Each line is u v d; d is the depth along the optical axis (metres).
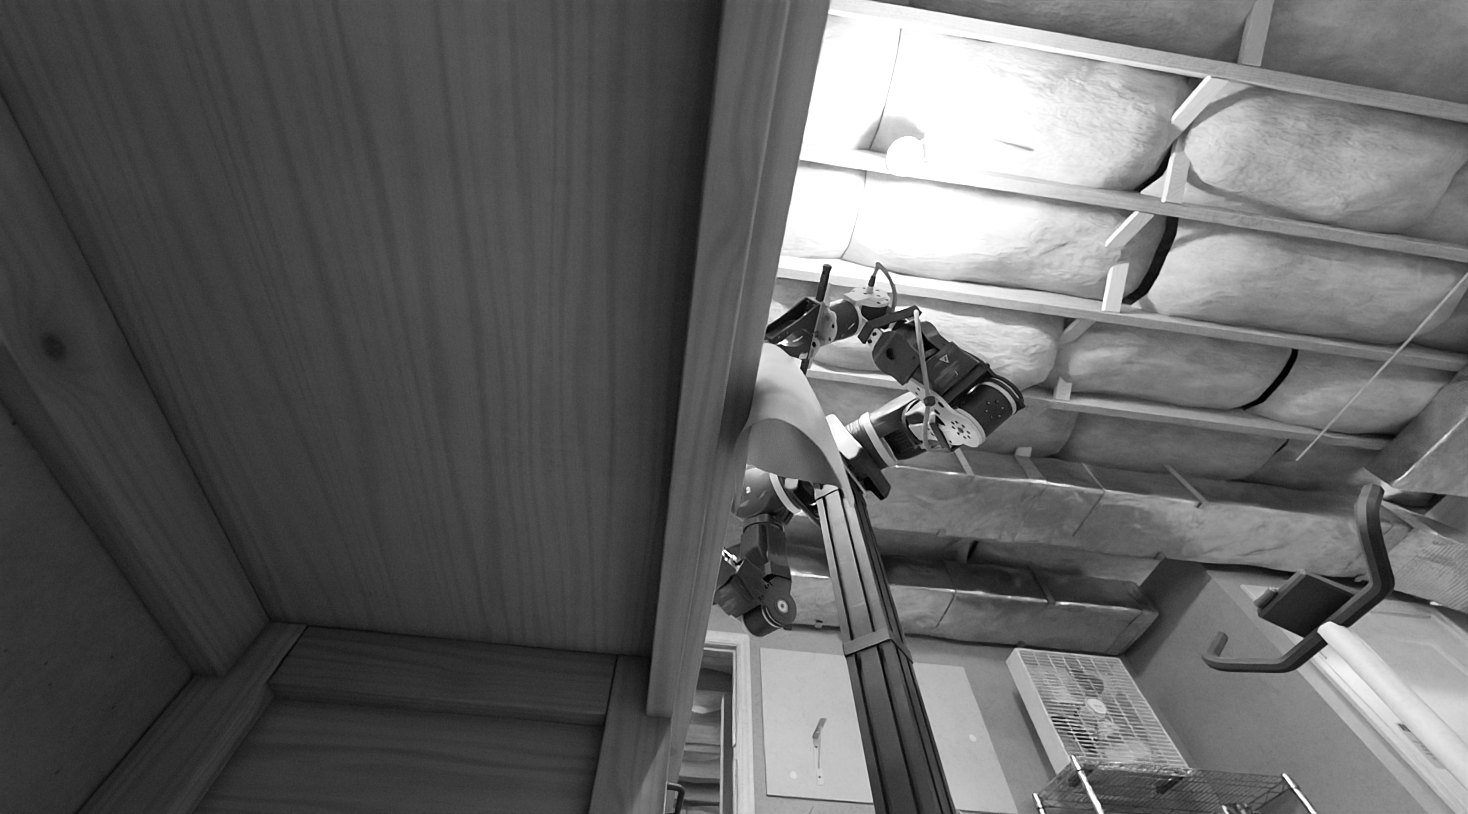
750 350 0.536
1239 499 2.446
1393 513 2.538
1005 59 1.777
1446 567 2.468
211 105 0.425
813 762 2.337
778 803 2.201
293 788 0.655
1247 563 2.615
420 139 0.436
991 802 2.302
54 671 0.545
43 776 0.546
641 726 0.734
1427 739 0.846
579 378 0.556
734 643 2.763
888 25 1.800
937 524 2.487
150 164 0.449
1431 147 1.830
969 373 0.734
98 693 0.591
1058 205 2.020
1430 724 0.850
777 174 0.448
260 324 0.528
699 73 0.410
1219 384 2.371
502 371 0.553
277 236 0.480
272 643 0.756
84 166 0.450
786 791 2.229
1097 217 2.032
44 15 0.394
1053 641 2.933
